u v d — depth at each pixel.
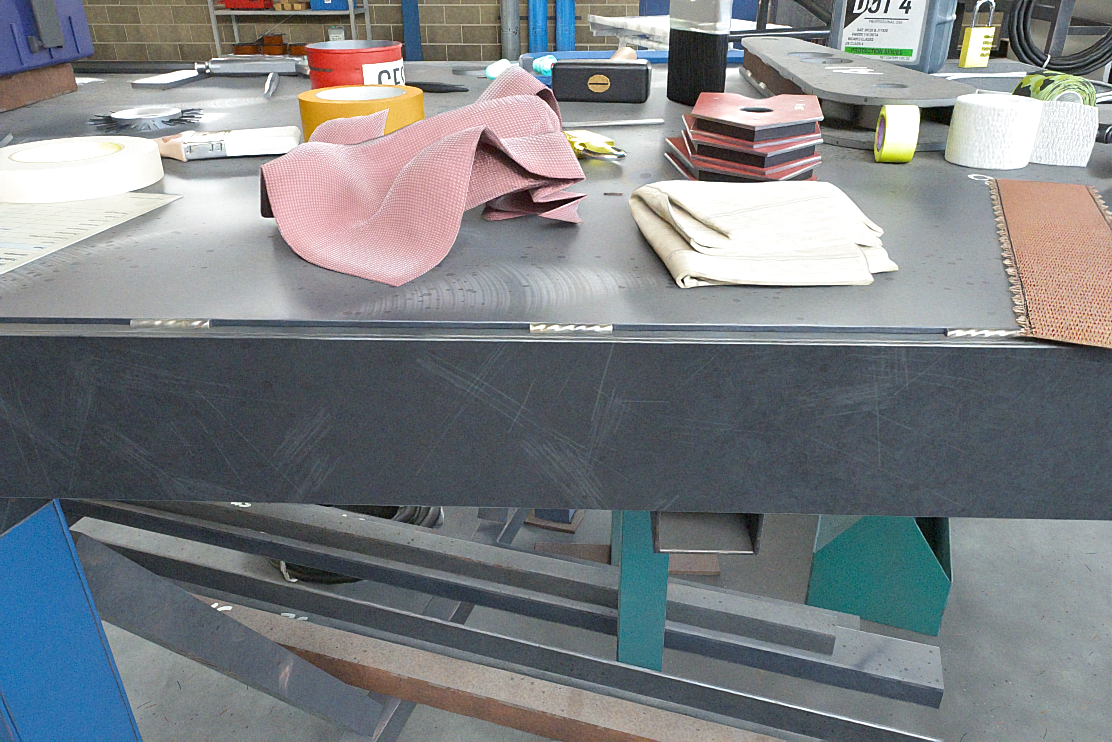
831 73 0.858
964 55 1.205
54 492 0.453
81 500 1.463
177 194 0.627
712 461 0.424
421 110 0.735
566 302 0.428
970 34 1.189
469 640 1.171
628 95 0.971
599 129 0.839
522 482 0.435
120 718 0.603
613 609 1.207
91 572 0.585
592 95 0.978
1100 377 0.392
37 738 0.535
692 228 0.469
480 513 1.428
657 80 1.148
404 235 0.490
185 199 0.614
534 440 0.423
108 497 0.453
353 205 0.512
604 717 1.025
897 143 0.673
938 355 0.391
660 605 1.069
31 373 0.419
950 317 0.407
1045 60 3.723
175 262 0.489
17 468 0.446
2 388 0.424
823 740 1.045
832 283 0.441
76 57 1.039
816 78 0.826
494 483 0.436
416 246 0.485
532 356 0.401
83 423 0.431
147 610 0.643
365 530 1.313
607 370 0.403
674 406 0.410
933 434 0.411
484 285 0.451
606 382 0.406
